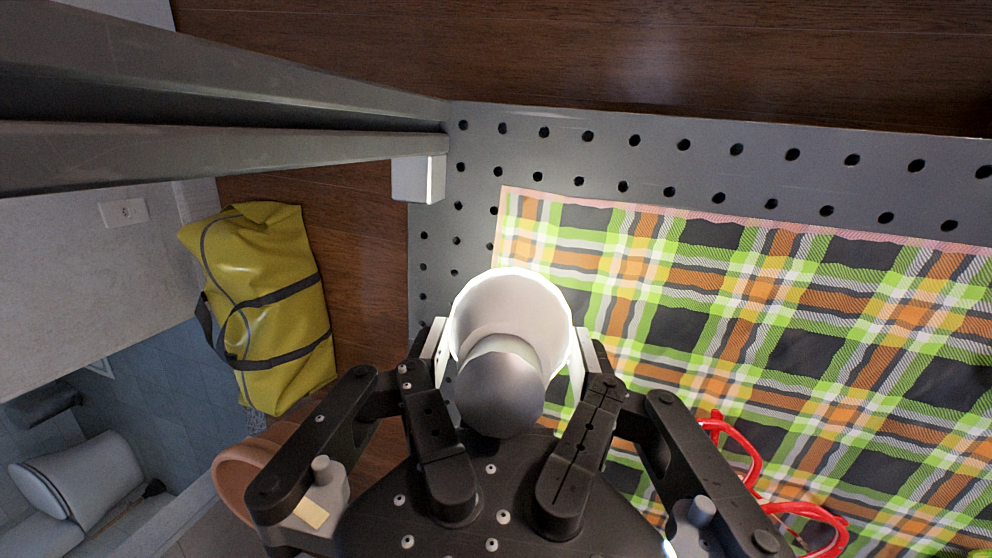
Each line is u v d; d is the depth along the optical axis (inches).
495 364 3.67
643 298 9.01
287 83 4.03
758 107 32.95
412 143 7.10
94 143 2.57
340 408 4.69
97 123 2.72
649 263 8.64
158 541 60.43
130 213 45.88
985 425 7.89
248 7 43.23
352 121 5.63
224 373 74.74
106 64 2.55
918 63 28.96
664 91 34.53
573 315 9.75
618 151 7.94
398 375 5.30
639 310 9.16
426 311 11.20
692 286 8.56
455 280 10.45
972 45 27.76
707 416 9.75
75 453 92.33
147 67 2.78
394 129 6.85
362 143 5.56
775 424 9.28
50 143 2.36
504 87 38.47
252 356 49.49
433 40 38.71
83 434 109.38
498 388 3.55
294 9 41.74
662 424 4.61
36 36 2.22
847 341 8.04
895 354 7.87
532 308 5.22
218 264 43.57
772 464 9.74
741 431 9.63
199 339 72.65
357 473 74.70
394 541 3.28
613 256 8.83
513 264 9.69
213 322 69.14
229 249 42.73
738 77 32.54
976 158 6.34
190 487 69.28
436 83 40.33
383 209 48.58
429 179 8.41
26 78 2.38
